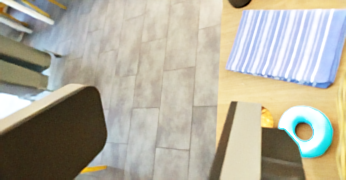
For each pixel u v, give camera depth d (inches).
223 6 26.14
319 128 16.99
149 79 76.69
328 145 16.70
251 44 22.65
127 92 81.14
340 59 18.50
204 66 65.79
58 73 111.90
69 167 2.35
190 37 71.27
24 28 138.91
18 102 129.21
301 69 19.37
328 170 17.19
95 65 96.11
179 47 72.78
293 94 19.81
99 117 2.74
